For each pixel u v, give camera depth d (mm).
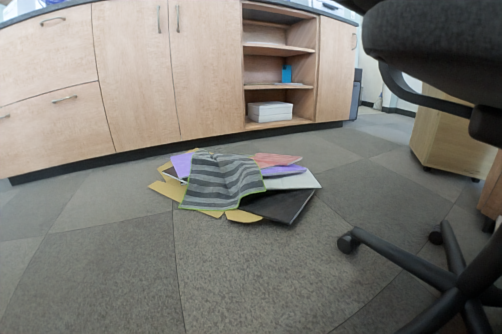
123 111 787
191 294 321
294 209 488
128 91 763
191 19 747
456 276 191
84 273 316
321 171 809
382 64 232
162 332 240
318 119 1325
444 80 79
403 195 605
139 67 742
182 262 394
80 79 632
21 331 136
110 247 406
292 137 1267
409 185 664
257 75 1418
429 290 270
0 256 258
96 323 222
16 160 571
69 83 612
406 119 2085
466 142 584
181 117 930
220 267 388
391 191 636
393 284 308
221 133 1062
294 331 254
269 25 1256
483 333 102
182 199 609
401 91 219
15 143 547
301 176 642
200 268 382
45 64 518
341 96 1334
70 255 352
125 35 652
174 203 608
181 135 967
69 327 194
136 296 297
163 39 736
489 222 343
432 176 718
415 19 59
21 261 278
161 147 999
